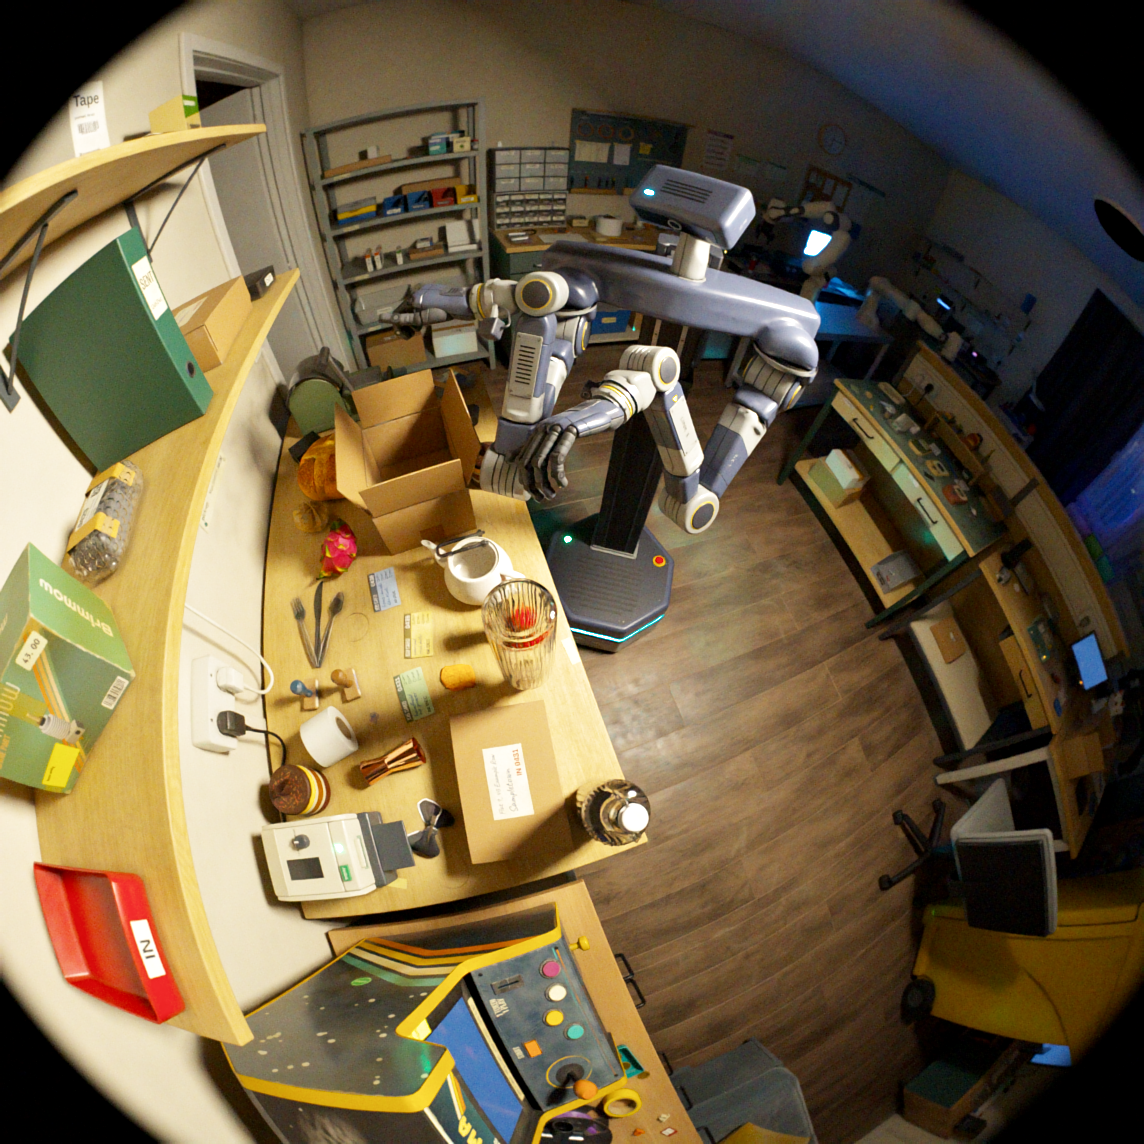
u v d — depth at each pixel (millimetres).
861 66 596
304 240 1191
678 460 650
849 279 2806
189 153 166
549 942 413
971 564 1467
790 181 1885
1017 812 1234
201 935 120
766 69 1026
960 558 1172
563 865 556
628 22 776
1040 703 860
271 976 305
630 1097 337
